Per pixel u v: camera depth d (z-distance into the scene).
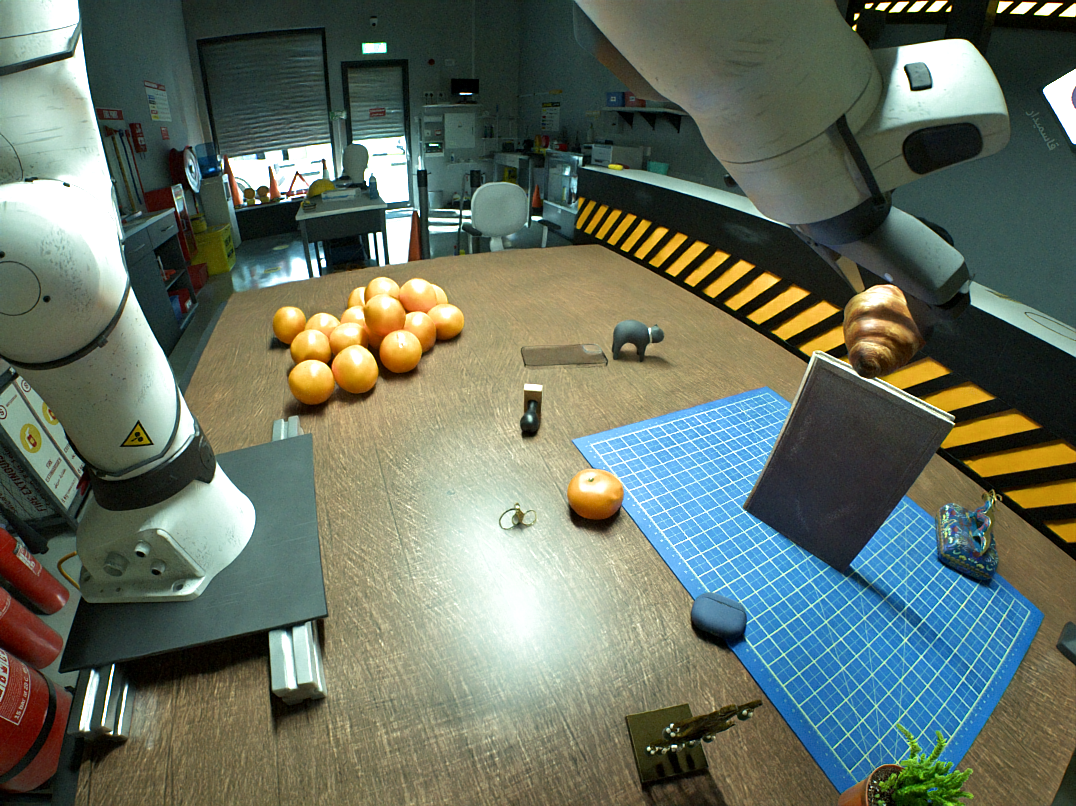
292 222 5.236
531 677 0.372
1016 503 0.568
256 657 0.360
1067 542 0.484
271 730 0.306
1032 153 1.180
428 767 0.299
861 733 0.301
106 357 0.241
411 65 5.032
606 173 1.600
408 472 0.591
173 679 0.326
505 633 0.409
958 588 0.416
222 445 0.614
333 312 1.029
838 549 0.447
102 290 0.204
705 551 0.490
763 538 0.503
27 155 0.190
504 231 2.564
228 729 0.300
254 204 4.894
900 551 0.472
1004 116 0.099
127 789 0.239
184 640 0.321
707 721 0.238
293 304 1.079
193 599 0.356
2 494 1.078
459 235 3.146
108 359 0.244
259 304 1.088
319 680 0.338
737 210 1.081
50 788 0.637
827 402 0.407
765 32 0.109
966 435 0.652
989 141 0.109
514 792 0.286
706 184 3.192
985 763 0.256
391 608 0.424
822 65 0.119
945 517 0.478
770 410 0.735
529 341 0.913
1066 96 0.954
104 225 0.211
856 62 0.119
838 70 0.120
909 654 0.358
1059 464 0.494
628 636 0.407
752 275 1.099
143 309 2.049
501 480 0.586
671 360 0.872
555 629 0.414
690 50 0.123
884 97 0.128
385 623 0.409
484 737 0.324
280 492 0.485
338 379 0.697
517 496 0.564
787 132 0.141
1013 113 1.190
